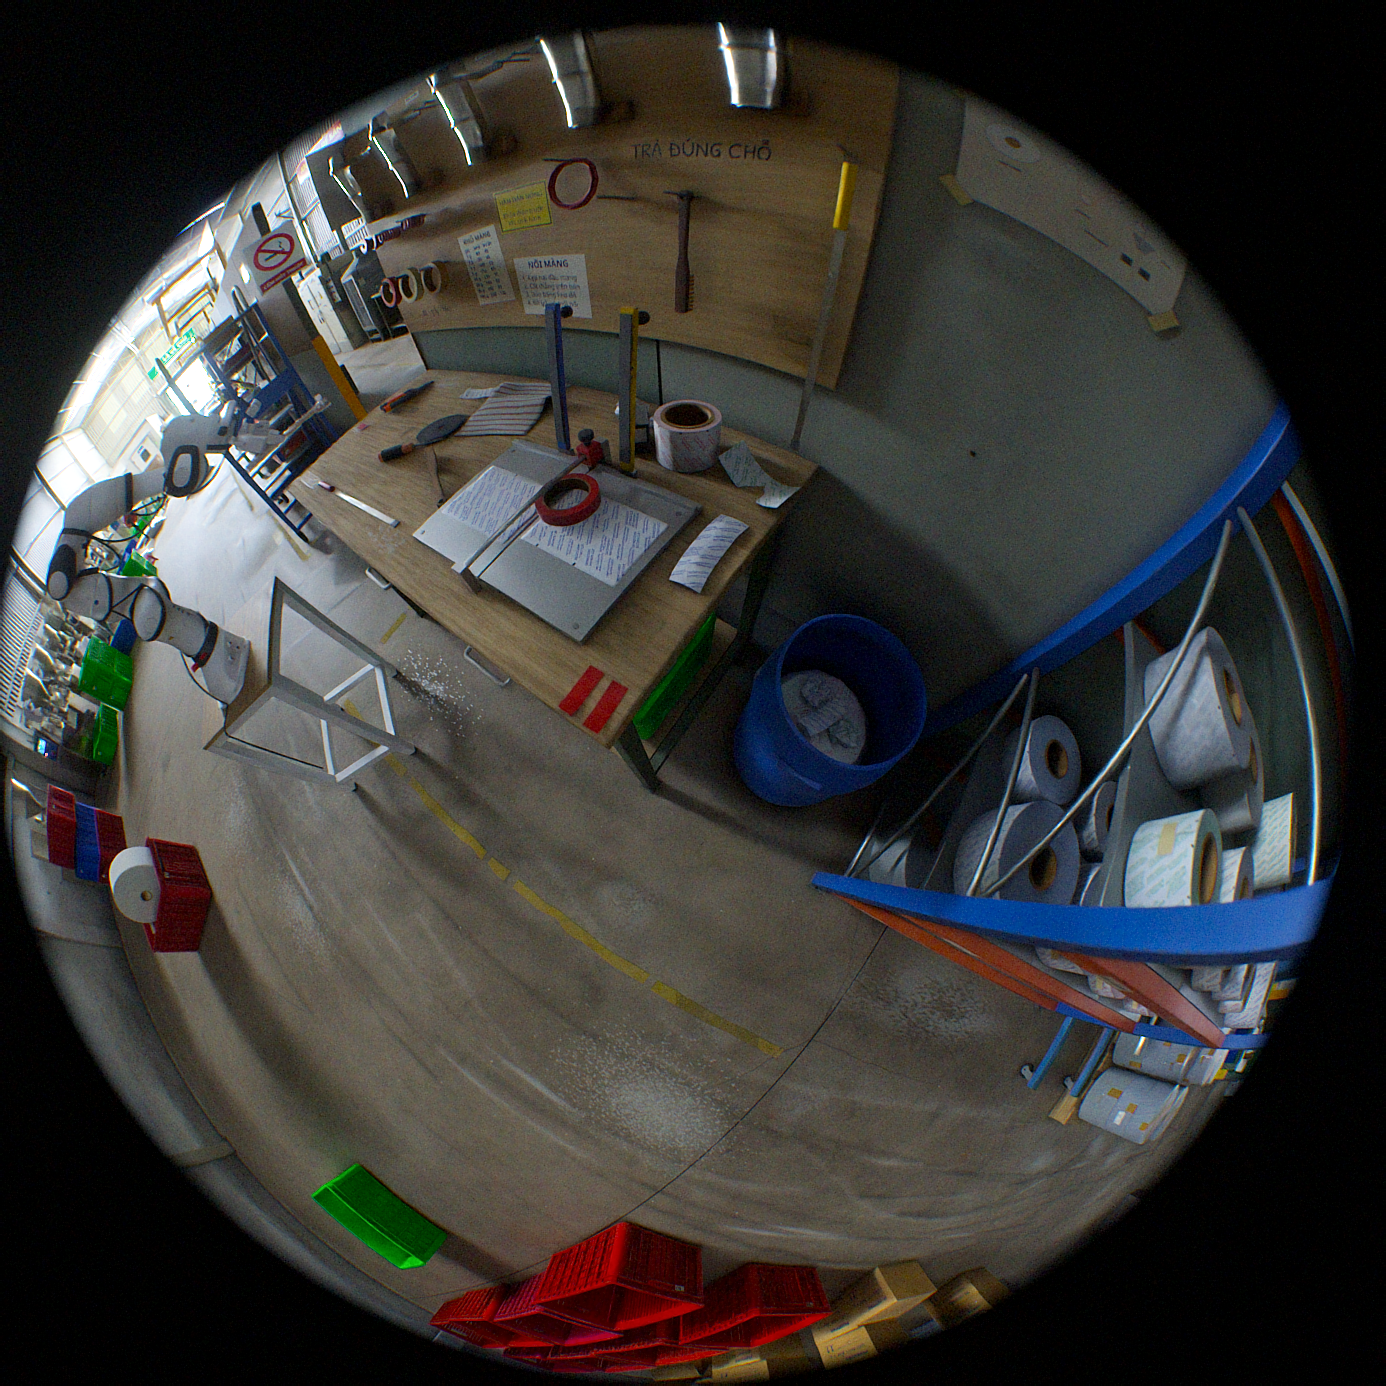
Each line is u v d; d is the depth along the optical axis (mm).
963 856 656
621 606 551
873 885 791
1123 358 142
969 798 724
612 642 534
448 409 788
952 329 297
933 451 483
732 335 487
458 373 876
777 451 664
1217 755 189
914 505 594
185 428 240
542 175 249
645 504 601
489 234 393
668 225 327
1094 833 598
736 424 677
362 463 743
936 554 646
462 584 577
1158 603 332
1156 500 239
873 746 1035
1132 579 343
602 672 519
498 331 689
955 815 717
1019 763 549
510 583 558
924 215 167
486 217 348
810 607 1042
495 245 421
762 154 165
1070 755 642
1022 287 176
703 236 331
